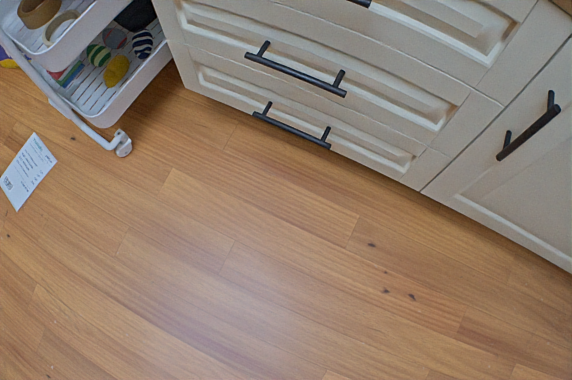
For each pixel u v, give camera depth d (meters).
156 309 0.949
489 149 0.583
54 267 0.973
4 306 0.936
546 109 0.424
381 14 0.446
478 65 0.435
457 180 0.732
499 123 0.511
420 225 1.006
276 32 0.592
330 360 0.916
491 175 0.660
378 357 0.915
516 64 0.392
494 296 0.949
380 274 0.973
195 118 1.088
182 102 1.103
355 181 1.038
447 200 0.835
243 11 0.565
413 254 0.985
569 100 0.381
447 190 0.792
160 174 1.045
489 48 0.407
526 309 0.935
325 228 1.005
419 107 0.590
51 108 1.109
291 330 0.937
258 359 0.917
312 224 1.008
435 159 0.706
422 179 0.806
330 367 0.911
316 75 0.651
